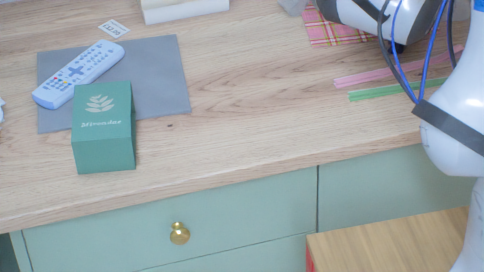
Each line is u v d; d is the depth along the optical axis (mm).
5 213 1416
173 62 1677
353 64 1658
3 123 1576
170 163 1485
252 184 1527
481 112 995
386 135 1513
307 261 1412
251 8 1805
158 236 1545
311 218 1615
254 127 1542
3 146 1532
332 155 1504
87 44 1738
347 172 1567
